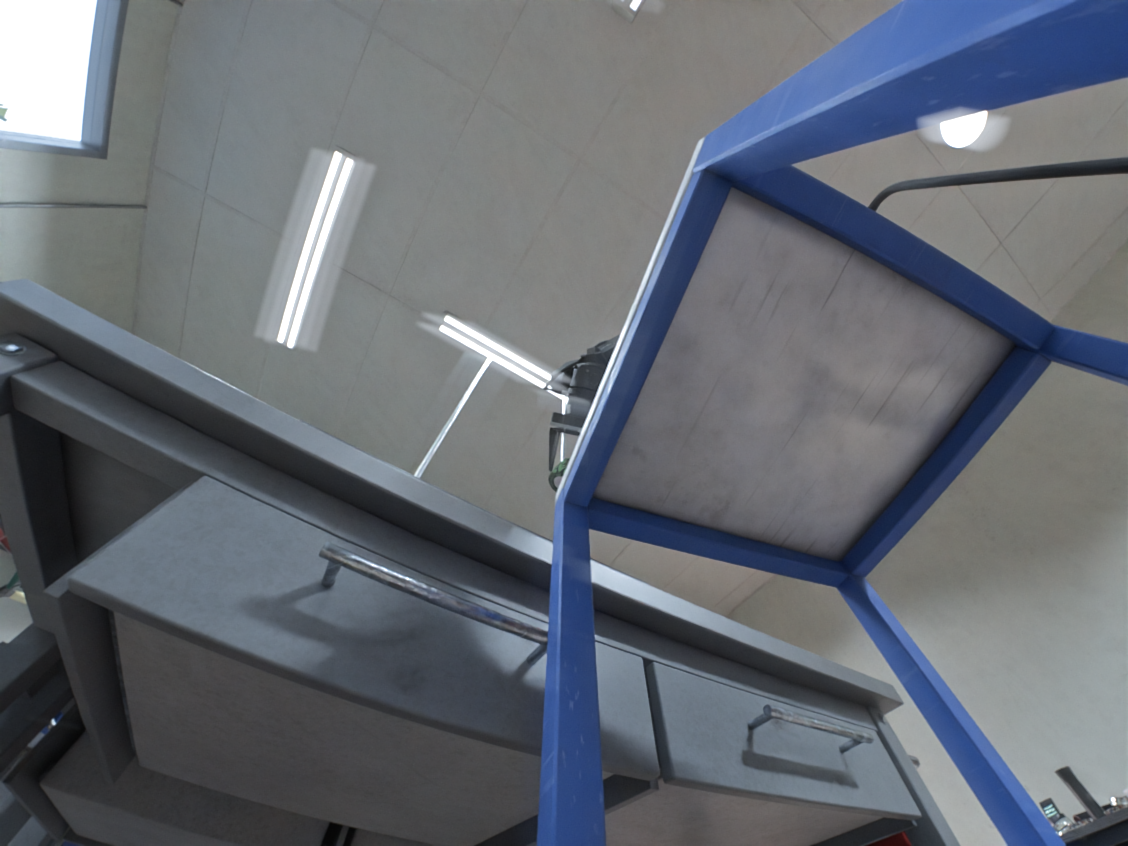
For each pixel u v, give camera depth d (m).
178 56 1.638
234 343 2.389
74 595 0.203
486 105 1.821
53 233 1.587
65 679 0.465
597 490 0.357
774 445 0.336
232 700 0.270
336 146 1.819
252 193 1.974
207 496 0.276
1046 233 2.057
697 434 0.330
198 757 0.334
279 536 0.287
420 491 0.371
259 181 1.947
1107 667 1.466
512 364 2.446
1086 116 1.741
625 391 0.286
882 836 0.447
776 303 0.277
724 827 0.424
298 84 1.738
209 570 0.239
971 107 0.076
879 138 0.108
